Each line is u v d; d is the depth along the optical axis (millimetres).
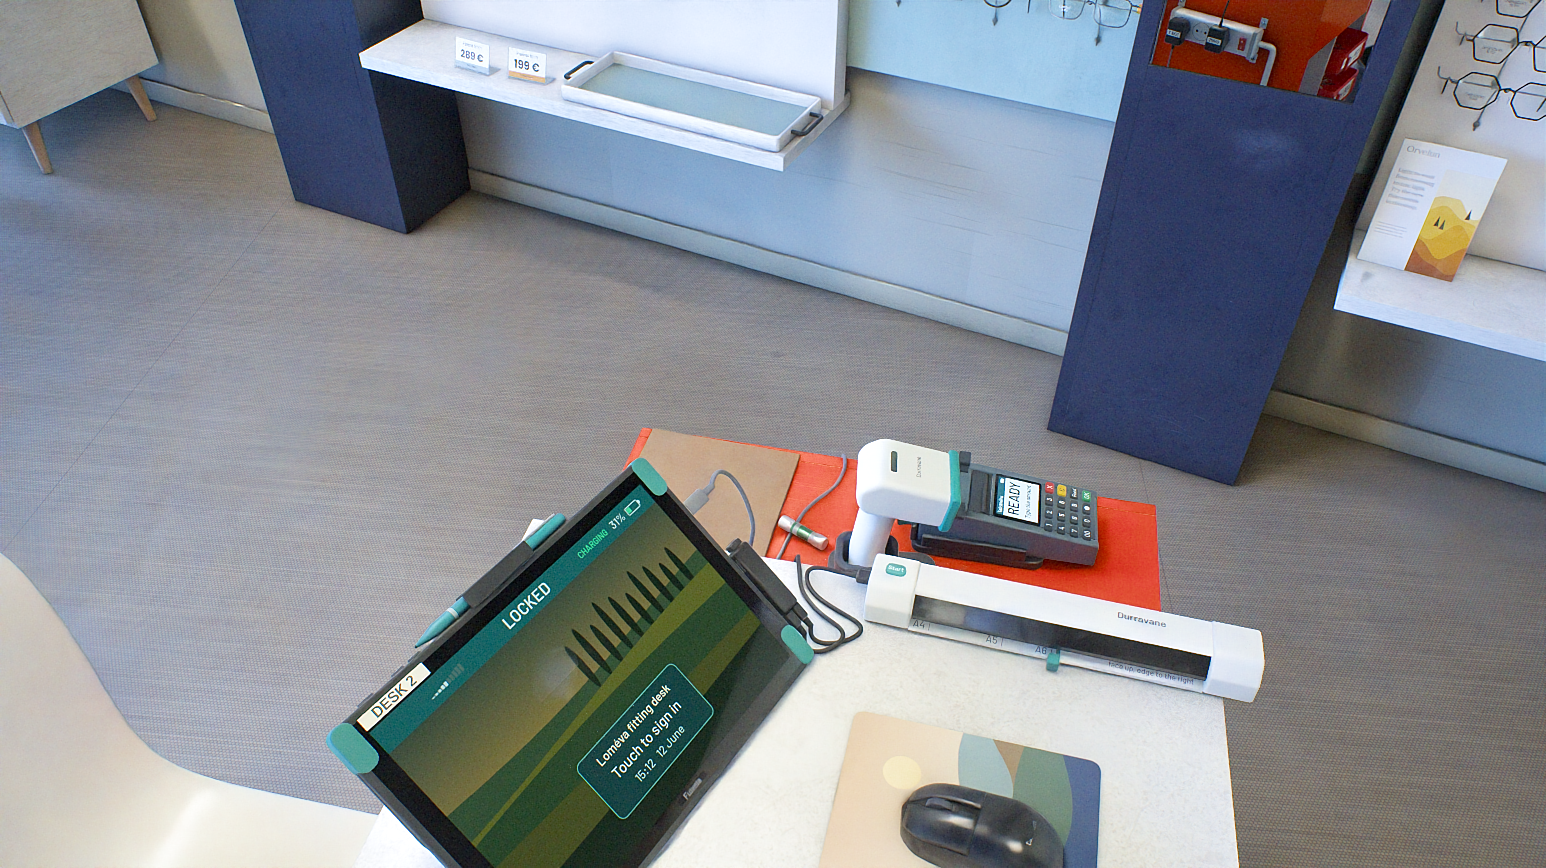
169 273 2611
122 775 1073
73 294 2545
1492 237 1799
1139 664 862
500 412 2255
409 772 695
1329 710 1747
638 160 2615
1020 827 740
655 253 2691
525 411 2258
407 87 2590
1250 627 1867
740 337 2447
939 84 2121
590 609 796
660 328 2468
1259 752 1691
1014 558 1092
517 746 735
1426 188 1728
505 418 2242
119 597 1894
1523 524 2048
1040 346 2414
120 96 3287
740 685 837
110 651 1811
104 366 2353
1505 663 1816
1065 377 2132
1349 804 1628
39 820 1006
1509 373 2017
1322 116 1654
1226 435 2051
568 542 807
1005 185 2236
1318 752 1691
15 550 1970
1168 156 1791
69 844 1028
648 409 2266
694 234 2658
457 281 2596
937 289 2459
